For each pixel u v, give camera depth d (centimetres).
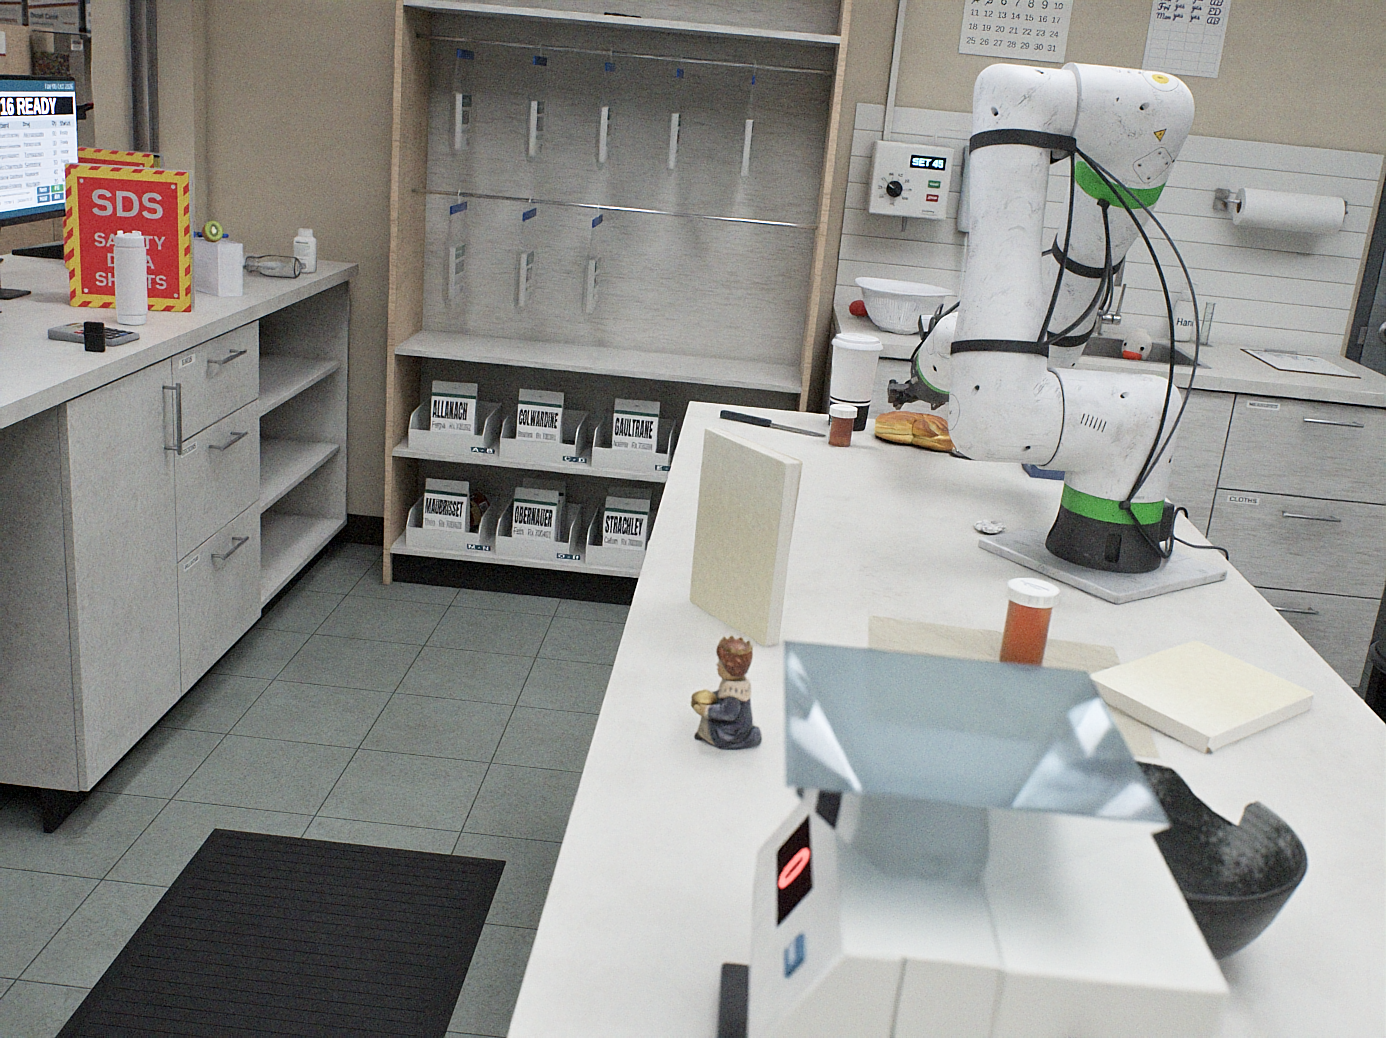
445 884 258.4
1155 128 176.1
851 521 196.7
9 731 257.9
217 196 408.8
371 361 421.3
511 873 265.9
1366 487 353.2
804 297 406.9
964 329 177.0
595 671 360.9
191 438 294.2
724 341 412.1
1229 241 395.6
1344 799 125.9
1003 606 168.1
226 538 320.6
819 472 221.2
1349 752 135.9
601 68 390.6
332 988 226.1
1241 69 382.4
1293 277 397.6
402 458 407.9
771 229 401.5
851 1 352.1
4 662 253.6
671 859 106.2
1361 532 356.9
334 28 392.6
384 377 422.6
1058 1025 68.6
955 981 68.1
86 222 295.9
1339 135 386.1
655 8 385.0
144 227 298.4
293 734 312.3
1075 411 174.3
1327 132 386.1
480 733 321.2
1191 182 391.3
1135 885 76.2
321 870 259.0
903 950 68.4
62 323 282.2
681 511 194.1
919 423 242.4
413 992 227.2
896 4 382.5
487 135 397.9
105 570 259.4
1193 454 353.2
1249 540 359.2
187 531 297.1
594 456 394.8
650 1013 88.2
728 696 123.3
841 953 68.2
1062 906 73.5
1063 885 75.6
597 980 91.0
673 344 413.2
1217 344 400.6
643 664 141.6
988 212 176.0
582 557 410.2
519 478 428.5
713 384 384.1
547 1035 85.3
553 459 395.8
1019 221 174.9
